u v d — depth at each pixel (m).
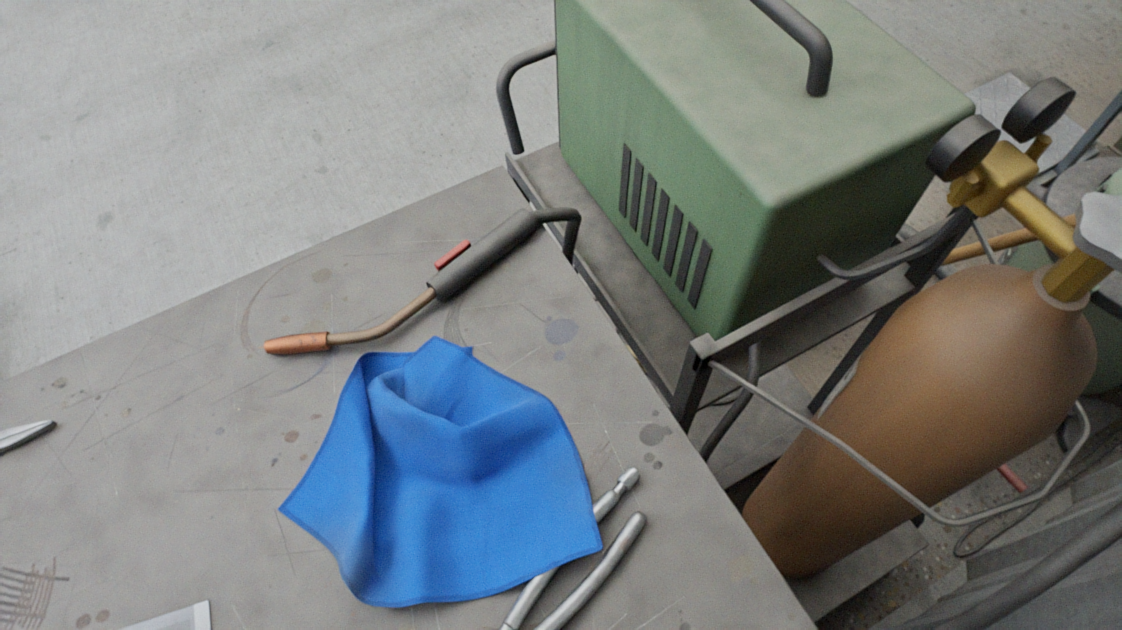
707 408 1.380
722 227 0.709
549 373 0.648
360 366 0.624
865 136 0.653
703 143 0.671
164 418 0.638
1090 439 1.459
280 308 0.697
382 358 0.657
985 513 0.638
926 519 1.388
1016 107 0.521
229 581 0.559
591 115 0.892
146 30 2.326
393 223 0.748
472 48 2.202
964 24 2.183
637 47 0.732
